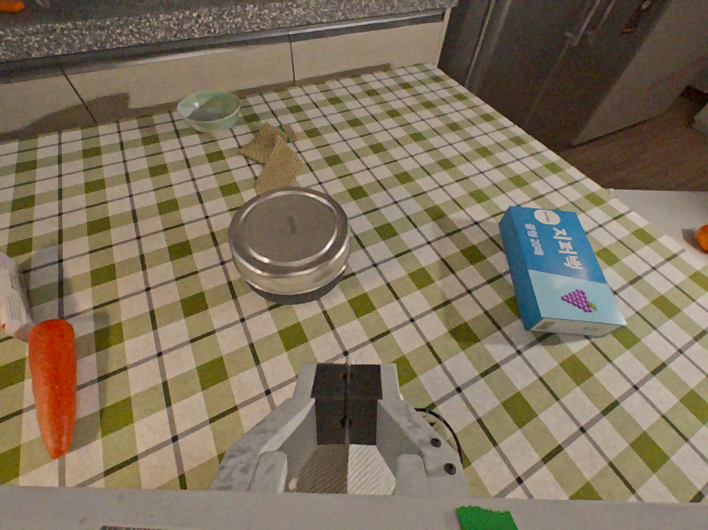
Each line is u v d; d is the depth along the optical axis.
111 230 0.494
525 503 0.054
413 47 0.994
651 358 0.423
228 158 0.613
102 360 0.380
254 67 0.822
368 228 0.528
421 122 0.728
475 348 0.416
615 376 0.406
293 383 0.377
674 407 0.387
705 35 1.657
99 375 0.370
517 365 0.406
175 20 0.665
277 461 0.068
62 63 0.657
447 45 1.163
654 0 1.208
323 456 0.123
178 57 0.732
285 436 0.078
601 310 0.410
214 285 0.448
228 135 0.656
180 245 0.485
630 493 0.333
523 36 1.034
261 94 0.759
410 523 0.051
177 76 0.757
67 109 0.706
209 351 0.393
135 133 0.641
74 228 0.492
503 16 0.946
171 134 0.646
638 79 1.668
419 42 0.991
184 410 0.354
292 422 0.079
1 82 0.627
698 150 2.025
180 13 0.661
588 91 1.464
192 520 0.051
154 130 0.651
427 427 0.077
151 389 0.364
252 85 0.852
